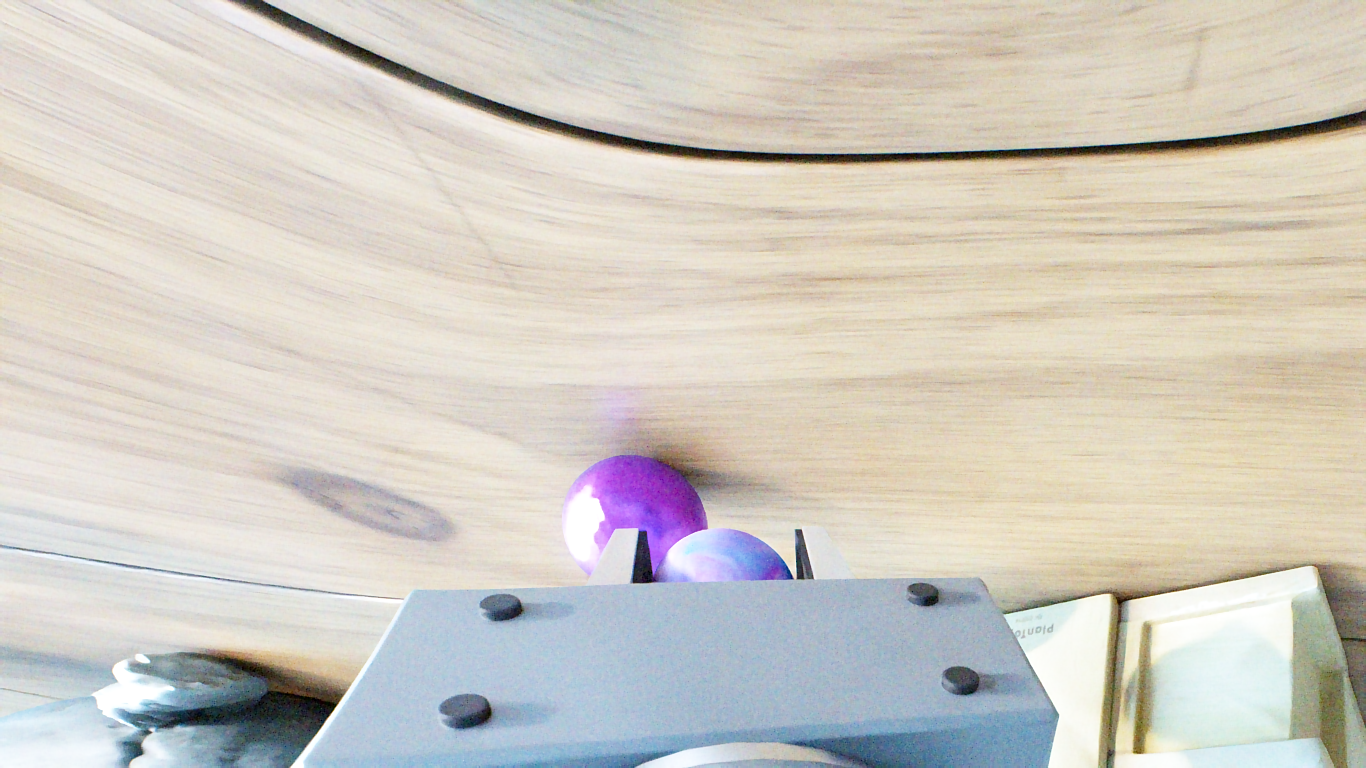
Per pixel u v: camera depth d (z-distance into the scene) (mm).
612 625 124
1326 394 194
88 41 182
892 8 134
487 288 194
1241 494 232
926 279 176
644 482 225
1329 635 280
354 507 291
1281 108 139
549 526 286
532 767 101
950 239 166
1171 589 283
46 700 557
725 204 164
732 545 187
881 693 120
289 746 472
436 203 180
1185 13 131
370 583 345
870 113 145
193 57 176
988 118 144
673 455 242
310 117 176
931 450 229
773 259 174
